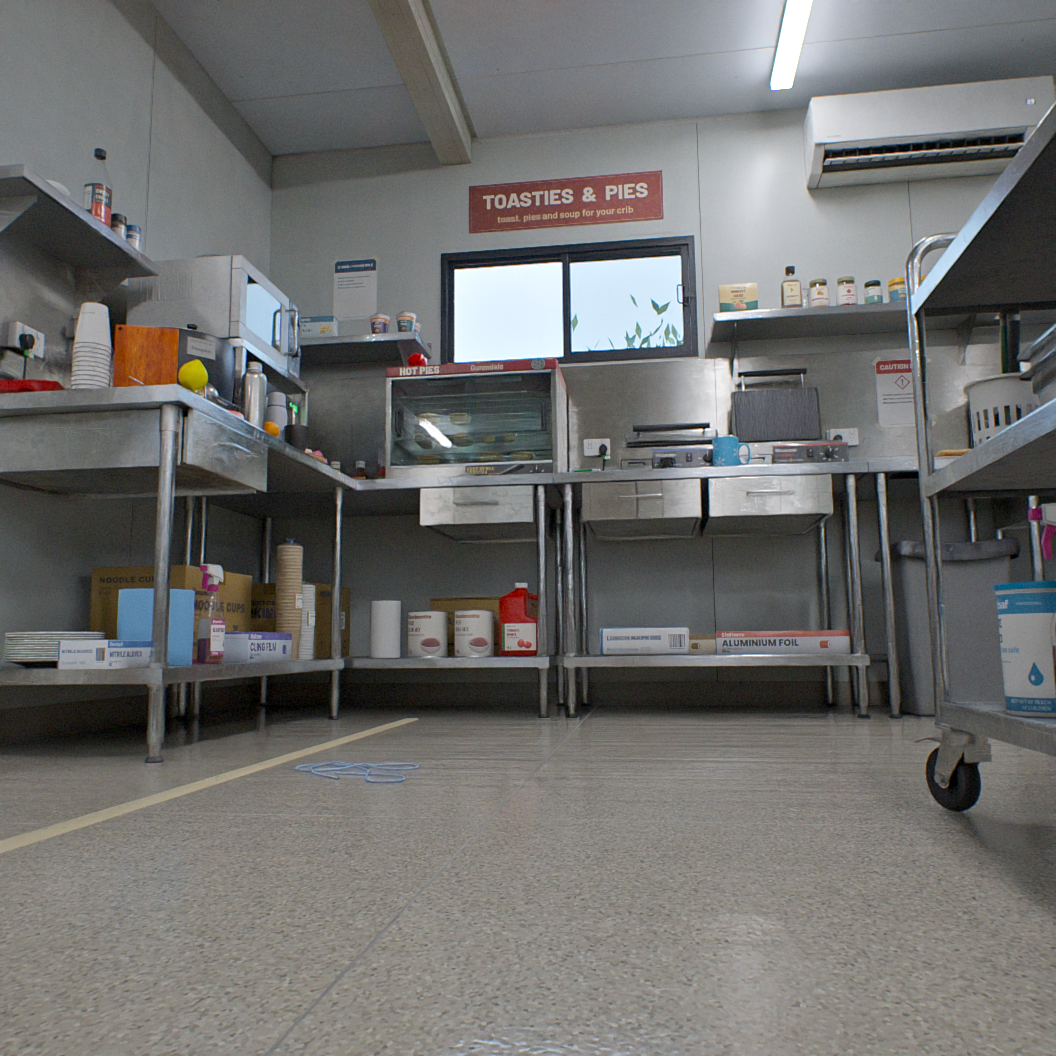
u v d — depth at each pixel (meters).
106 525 3.006
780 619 3.808
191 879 1.031
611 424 4.018
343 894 0.963
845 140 3.800
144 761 2.077
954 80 3.898
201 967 0.748
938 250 3.912
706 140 4.129
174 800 1.565
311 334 4.018
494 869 1.063
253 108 4.050
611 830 1.277
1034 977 0.707
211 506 3.724
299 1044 0.601
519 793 1.601
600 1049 0.589
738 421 3.752
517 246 4.195
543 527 3.324
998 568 3.094
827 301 3.718
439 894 0.959
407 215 4.296
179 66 3.568
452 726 2.926
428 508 3.357
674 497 3.230
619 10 3.446
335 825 1.333
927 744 2.288
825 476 3.163
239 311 2.966
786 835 1.233
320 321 4.022
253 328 3.096
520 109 4.077
